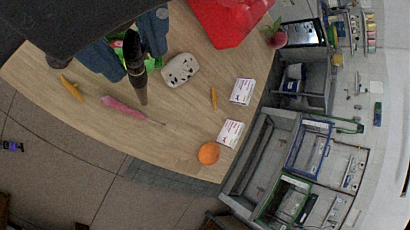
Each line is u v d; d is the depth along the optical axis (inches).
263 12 11.42
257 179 80.21
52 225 33.12
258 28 21.61
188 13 15.29
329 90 65.69
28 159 31.33
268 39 22.33
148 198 52.27
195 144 17.10
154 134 14.58
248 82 17.78
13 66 8.00
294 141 58.47
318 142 62.10
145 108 13.95
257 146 82.20
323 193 45.37
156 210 54.44
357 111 47.86
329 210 37.22
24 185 29.62
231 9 11.62
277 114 72.16
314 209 44.20
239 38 14.02
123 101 12.94
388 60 32.47
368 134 37.35
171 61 13.90
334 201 37.19
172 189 57.08
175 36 14.80
